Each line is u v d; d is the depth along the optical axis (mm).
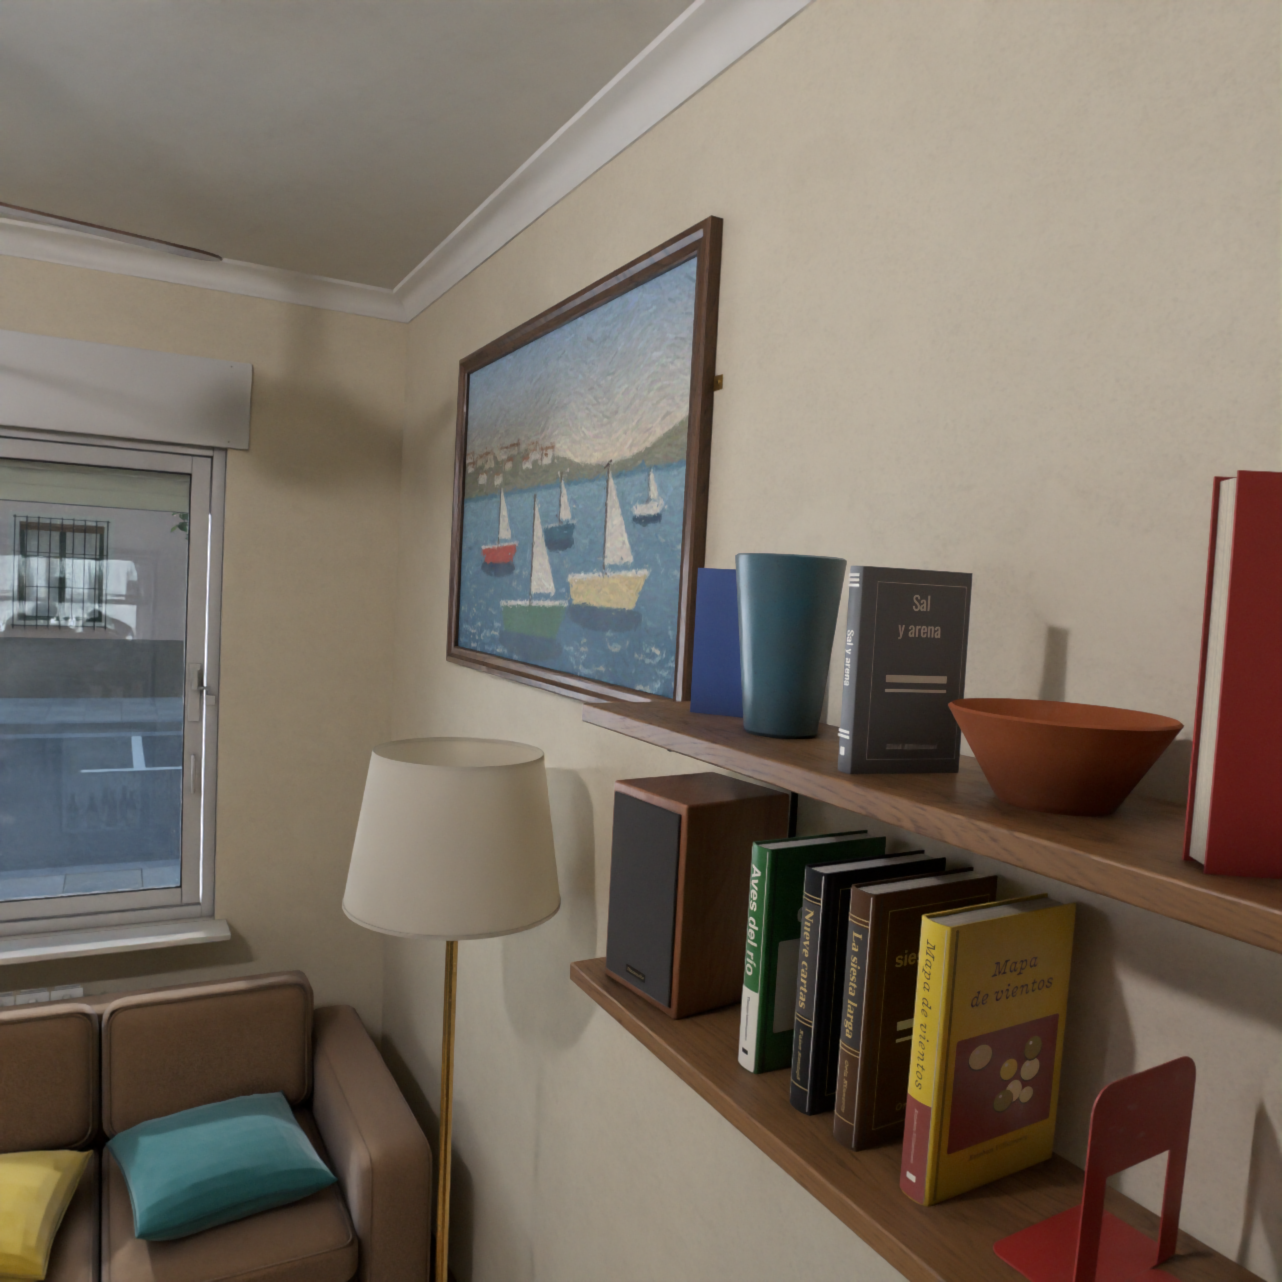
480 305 2323
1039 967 804
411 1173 2052
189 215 2270
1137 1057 802
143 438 2564
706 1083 949
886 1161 820
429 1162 2086
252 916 2803
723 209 1392
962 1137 772
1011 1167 807
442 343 2588
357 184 2052
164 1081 2288
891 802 734
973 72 981
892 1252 718
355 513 2869
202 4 1397
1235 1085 729
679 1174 1443
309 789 2860
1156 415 802
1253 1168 714
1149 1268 689
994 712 797
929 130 1035
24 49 1532
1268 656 537
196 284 2603
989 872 948
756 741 969
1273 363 717
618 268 1629
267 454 2734
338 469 2835
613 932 1174
